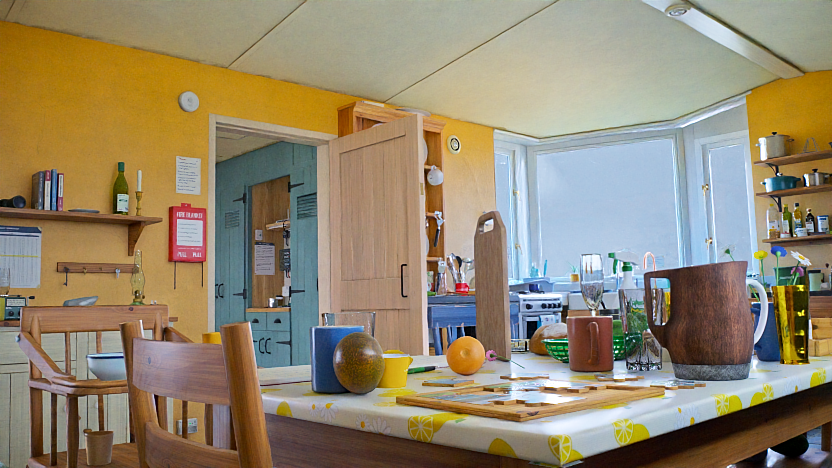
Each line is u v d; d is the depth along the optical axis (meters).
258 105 4.355
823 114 5.327
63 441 3.067
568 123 5.984
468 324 2.503
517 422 0.745
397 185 4.179
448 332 2.436
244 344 0.740
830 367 1.194
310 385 1.139
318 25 3.883
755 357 1.410
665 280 6.176
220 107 4.176
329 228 4.696
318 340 1.038
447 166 5.446
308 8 3.699
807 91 5.421
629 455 0.876
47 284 3.437
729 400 0.908
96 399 3.181
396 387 1.080
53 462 1.474
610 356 1.239
